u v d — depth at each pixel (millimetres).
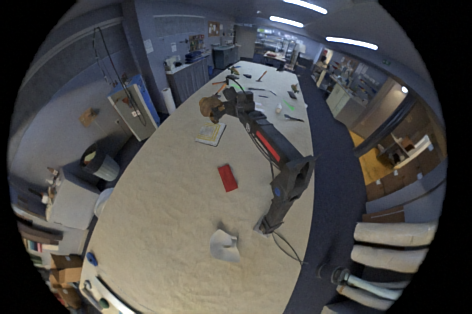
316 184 1525
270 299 321
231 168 707
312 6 581
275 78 1568
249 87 1282
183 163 712
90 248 338
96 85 879
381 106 1301
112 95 961
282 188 248
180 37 1775
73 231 644
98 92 962
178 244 473
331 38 1977
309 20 1320
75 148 872
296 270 399
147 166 688
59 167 641
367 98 1545
